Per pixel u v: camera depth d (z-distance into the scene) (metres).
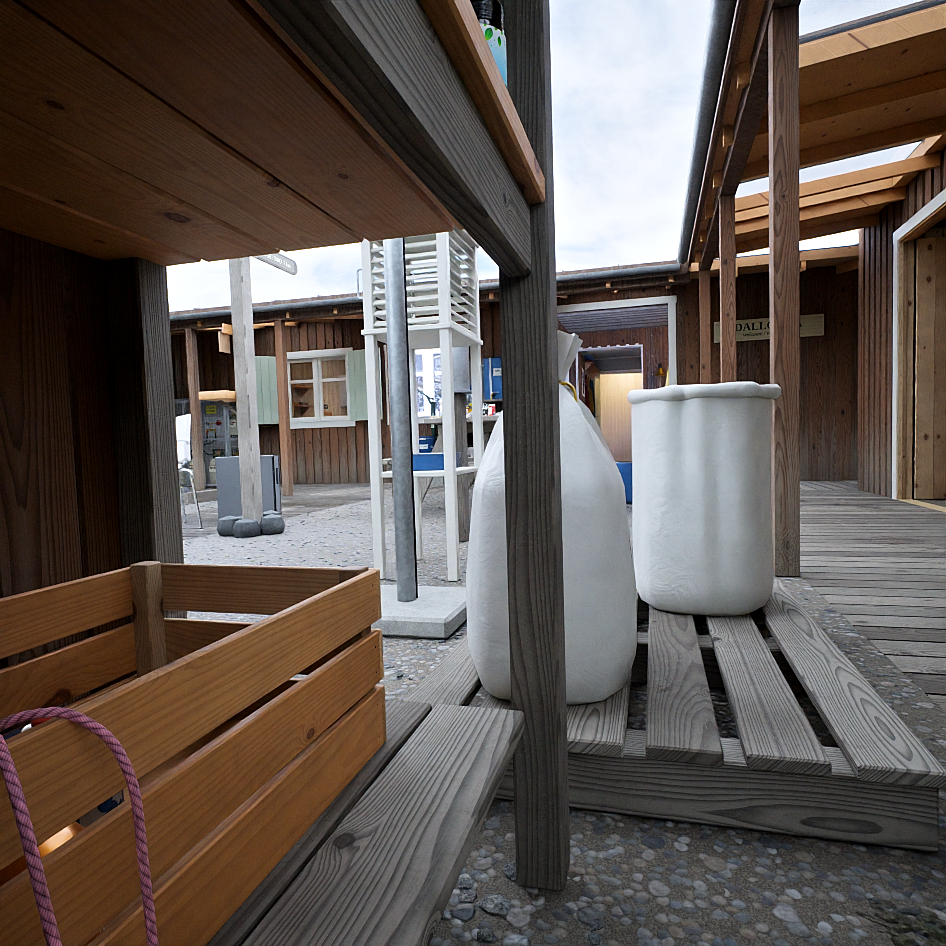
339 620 0.604
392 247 1.943
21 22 0.400
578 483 1.022
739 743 0.944
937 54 3.011
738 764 0.888
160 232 0.789
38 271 0.807
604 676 1.013
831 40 2.757
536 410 0.749
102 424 0.897
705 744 0.899
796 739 0.905
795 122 2.351
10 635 0.606
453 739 0.704
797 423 2.415
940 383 4.869
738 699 1.048
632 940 0.706
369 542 3.696
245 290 4.137
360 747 0.642
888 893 0.765
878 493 5.454
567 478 1.030
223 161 0.601
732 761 0.893
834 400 7.153
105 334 0.904
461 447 3.555
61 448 0.834
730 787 0.892
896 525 3.684
